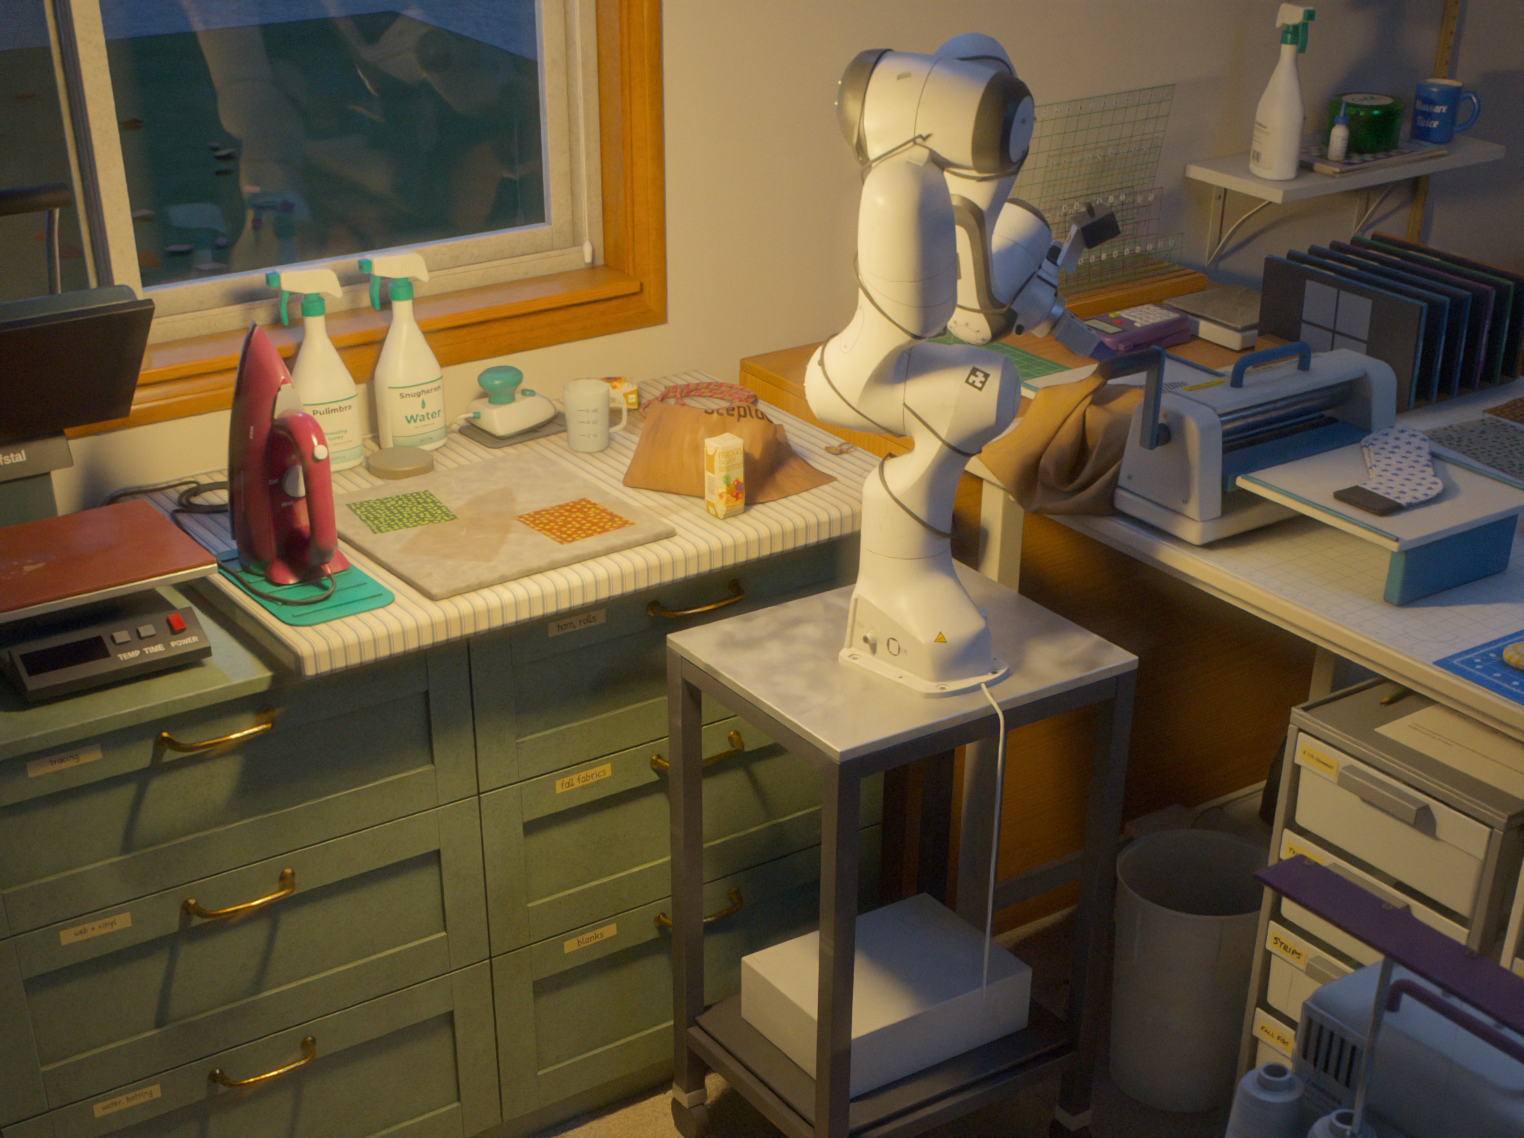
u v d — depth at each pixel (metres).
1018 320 2.860
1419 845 2.608
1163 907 3.109
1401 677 2.611
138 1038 2.726
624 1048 3.223
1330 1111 1.753
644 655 2.926
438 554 2.745
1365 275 3.216
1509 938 2.531
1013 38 3.500
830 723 2.613
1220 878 3.321
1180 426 2.714
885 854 3.535
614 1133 3.247
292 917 2.787
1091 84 3.633
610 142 3.206
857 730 2.598
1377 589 2.672
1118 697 2.787
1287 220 4.040
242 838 2.682
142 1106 2.774
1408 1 3.969
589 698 2.904
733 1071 3.034
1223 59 3.776
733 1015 3.121
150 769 2.576
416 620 2.617
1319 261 3.278
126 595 2.673
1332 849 2.856
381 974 2.900
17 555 2.607
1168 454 2.746
